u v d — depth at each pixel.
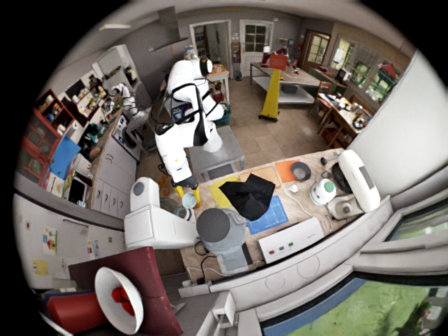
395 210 0.534
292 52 2.178
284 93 2.286
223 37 1.657
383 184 0.641
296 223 0.689
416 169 0.315
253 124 2.188
